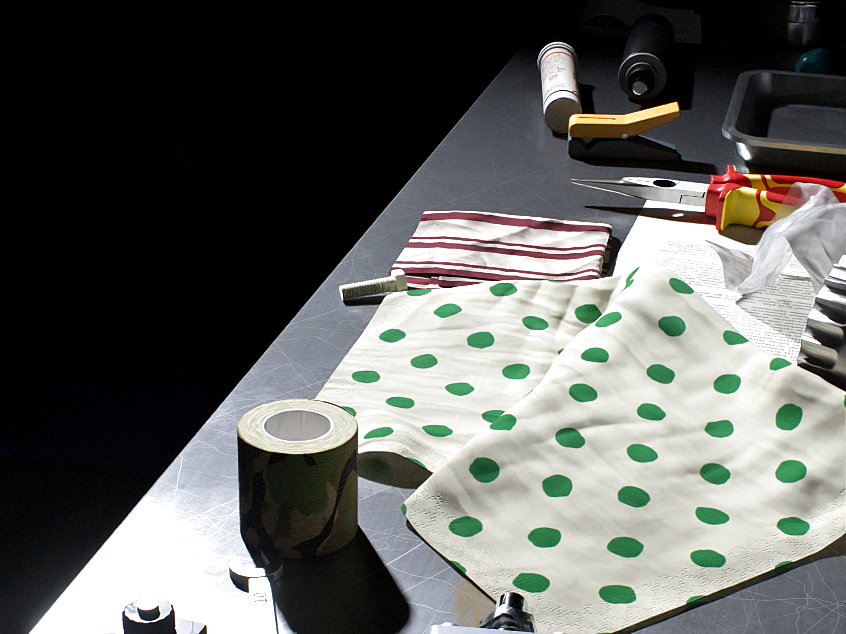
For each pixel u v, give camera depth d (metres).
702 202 1.072
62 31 5.066
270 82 3.990
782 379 0.775
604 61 1.441
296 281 3.255
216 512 0.717
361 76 4.665
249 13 4.427
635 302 0.850
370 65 4.778
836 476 0.729
